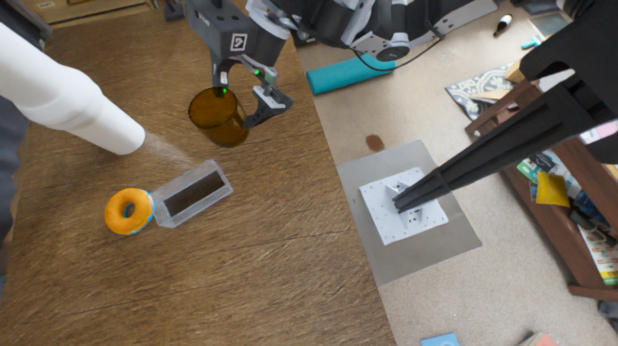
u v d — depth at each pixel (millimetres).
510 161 357
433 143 1449
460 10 307
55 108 387
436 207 824
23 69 337
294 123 587
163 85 633
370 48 380
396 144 1449
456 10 306
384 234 793
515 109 1308
